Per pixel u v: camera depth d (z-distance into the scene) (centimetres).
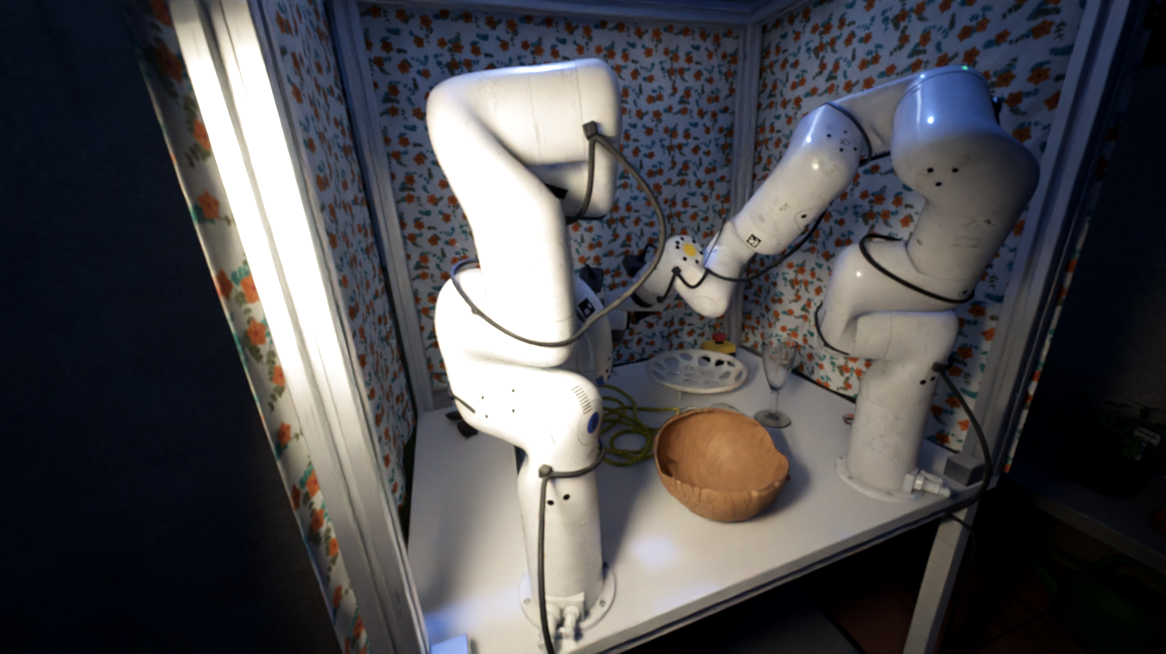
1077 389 135.1
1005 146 37.1
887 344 59.6
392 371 84.1
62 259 80.3
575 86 34.8
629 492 70.5
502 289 36.2
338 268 55.6
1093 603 117.7
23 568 93.4
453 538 63.2
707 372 112.8
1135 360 122.4
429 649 44.3
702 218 116.6
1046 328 62.5
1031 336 60.2
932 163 39.7
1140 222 117.7
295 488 33.2
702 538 60.6
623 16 90.9
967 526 59.0
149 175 80.7
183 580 104.9
